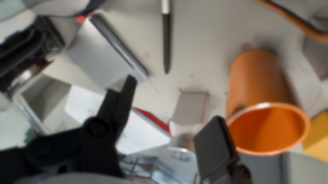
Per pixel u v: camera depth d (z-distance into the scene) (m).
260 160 1.317
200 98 0.232
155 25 0.191
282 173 1.198
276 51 0.160
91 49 0.226
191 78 0.229
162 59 0.223
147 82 0.263
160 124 0.528
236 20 0.156
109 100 0.080
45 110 1.656
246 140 0.160
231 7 0.148
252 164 1.289
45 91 1.864
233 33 0.167
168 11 0.169
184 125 0.203
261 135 0.160
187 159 0.206
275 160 1.313
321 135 0.167
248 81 0.133
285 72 0.131
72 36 0.246
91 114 0.562
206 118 0.225
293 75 0.170
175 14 0.174
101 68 0.248
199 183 2.344
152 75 0.250
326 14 0.111
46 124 1.603
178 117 0.216
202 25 0.173
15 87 1.197
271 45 0.158
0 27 0.732
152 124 0.507
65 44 0.265
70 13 0.164
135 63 0.231
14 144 1.536
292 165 1.227
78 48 0.233
